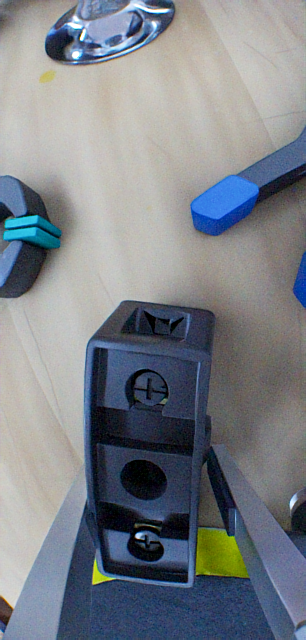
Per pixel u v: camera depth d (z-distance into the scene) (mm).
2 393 92
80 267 98
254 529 55
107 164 98
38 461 96
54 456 97
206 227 100
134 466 70
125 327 62
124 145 99
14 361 93
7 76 81
